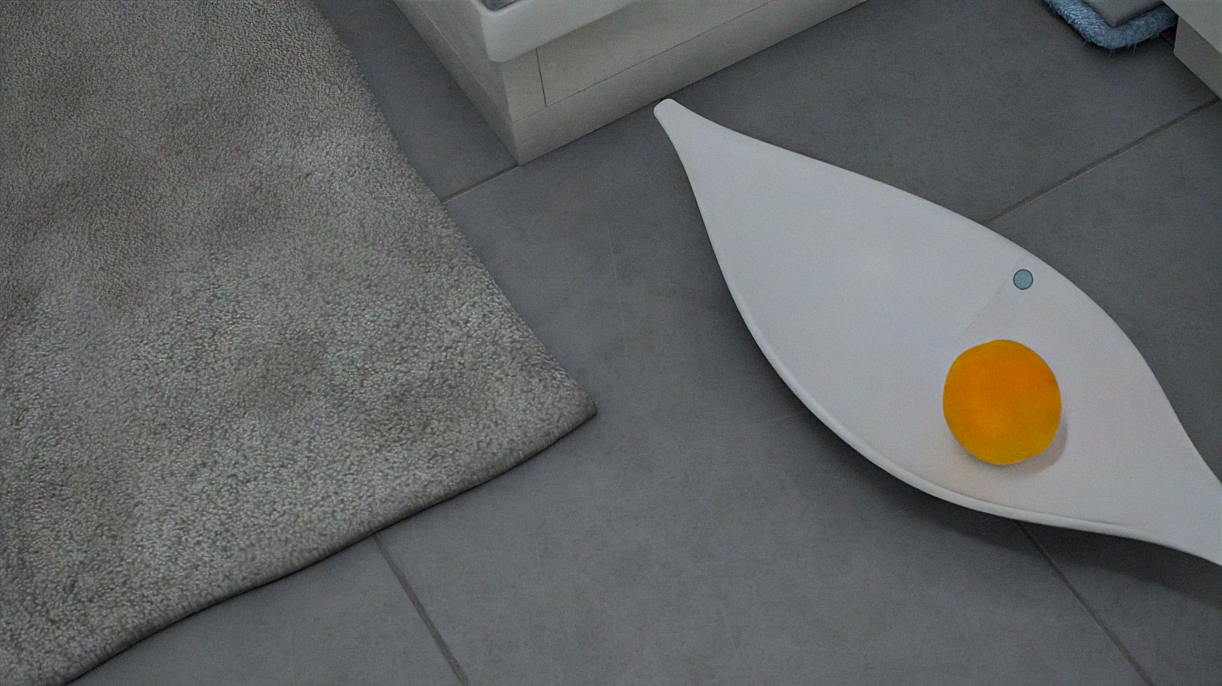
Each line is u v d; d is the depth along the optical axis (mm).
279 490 1183
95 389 1245
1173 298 1215
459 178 1324
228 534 1168
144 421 1227
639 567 1144
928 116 1317
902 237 1231
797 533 1147
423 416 1204
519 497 1179
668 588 1135
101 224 1323
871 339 1211
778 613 1119
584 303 1255
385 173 1317
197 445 1211
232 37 1405
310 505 1175
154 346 1260
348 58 1381
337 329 1250
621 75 1312
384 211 1298
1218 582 1101
